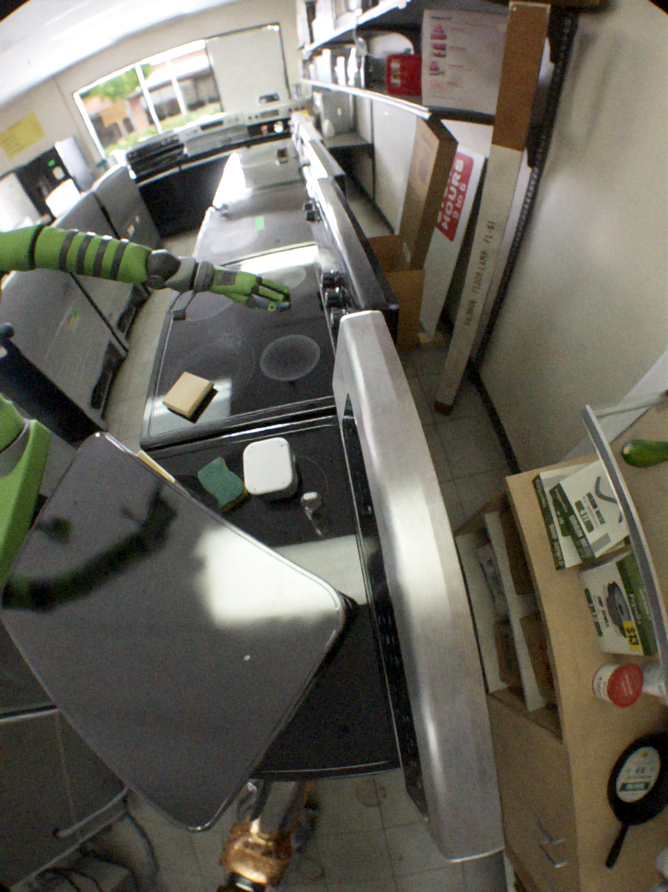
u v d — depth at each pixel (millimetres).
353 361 463
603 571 559
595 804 374
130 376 2153
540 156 697
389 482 377
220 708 229
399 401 421
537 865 454
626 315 660
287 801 726
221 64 2733
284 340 877
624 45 238
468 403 1807
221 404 799
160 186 2930
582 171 590
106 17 1103
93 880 506
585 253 733
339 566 610
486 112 608
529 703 769
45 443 707
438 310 1772
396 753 438
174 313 537
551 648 598
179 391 798
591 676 542
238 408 788
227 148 2435
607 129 433
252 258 1108
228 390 817
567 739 481
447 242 1493
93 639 257
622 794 364
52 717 806
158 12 1460
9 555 543
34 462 652
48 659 243
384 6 474
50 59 1354
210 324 944
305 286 982
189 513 315
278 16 2181
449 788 218
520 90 421
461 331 1242
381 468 387
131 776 190
